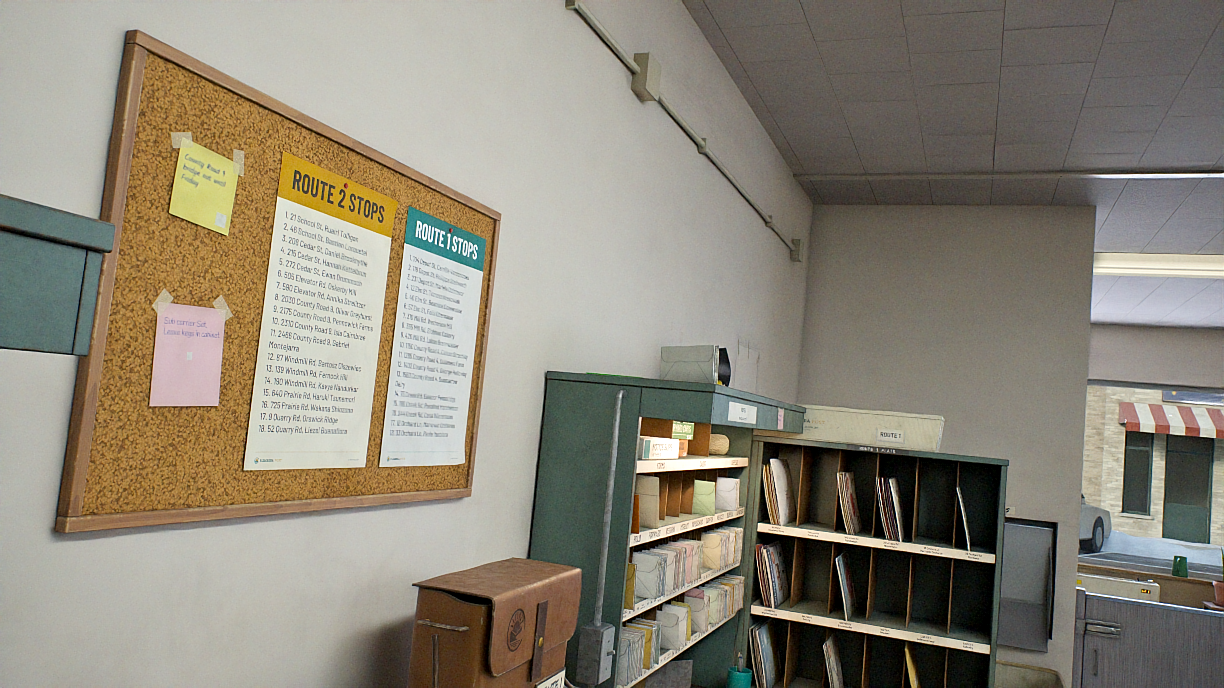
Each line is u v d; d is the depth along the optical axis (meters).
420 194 1.661
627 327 2.714
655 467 2.266
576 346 2.379
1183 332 8.814
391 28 1.576
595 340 2.494
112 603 1.127
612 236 2.564
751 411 2.418
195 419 1.212
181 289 1.179
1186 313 7.979
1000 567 2.897
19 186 0.989
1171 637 4.640
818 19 3.038
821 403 5.320
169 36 1.156
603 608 2.095
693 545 2.541
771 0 2.935
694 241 3.288
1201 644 4.591
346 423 1.500
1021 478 4.898
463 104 1.804
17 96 0.981
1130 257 5.916
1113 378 8.985
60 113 1.027
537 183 2.119
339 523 1.524
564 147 2.242
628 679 2.110
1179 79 3.237
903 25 3.022
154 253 1.137
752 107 3.922
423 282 1.684
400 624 1.707
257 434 1.315
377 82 1.549
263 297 1.314
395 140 1.605
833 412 3.141
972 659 3.156
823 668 3.106
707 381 2.287
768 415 2.622
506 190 1.985
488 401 1.966
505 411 2.040
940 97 3.610
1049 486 4.846
